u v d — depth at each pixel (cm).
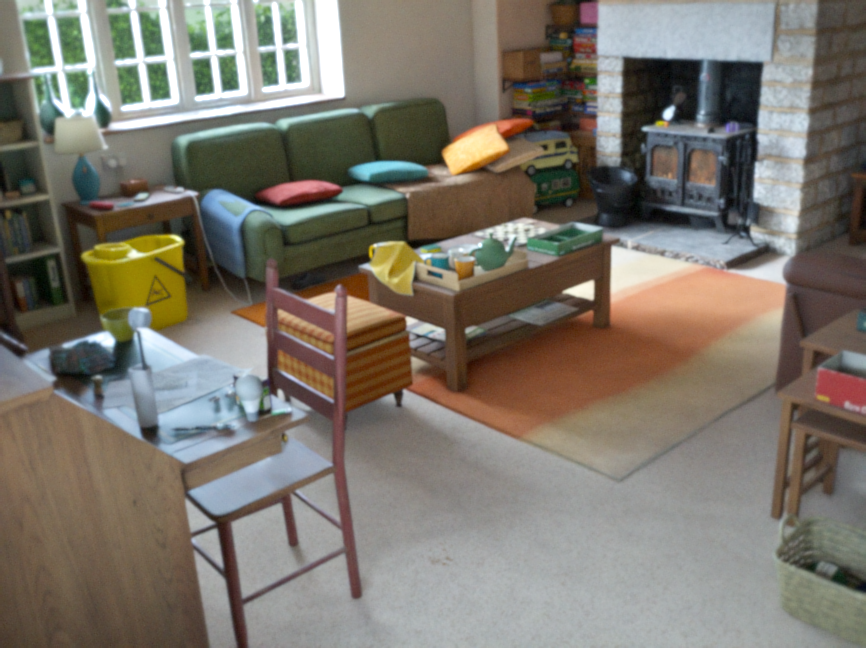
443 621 246.5
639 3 569.9
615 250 567.0
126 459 167.4
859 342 282.3
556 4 700.7
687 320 448.2
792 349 340.2
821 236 558.0
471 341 403.4
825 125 526.9
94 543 166.9
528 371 398.9
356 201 544.0
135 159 529.1
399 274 390.6
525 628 242.3
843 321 299.5
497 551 275.7
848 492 297.0
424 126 636.8
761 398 365.0
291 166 573.2
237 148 543.4
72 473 160.7
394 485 314.9
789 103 515.3
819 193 541.1
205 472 182.6
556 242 424.5
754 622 240.0
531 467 322.1
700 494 300.3
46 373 225.2
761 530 279.3
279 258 494.7
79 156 489.4
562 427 348.1
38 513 158.1
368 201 538.0
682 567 263.9
